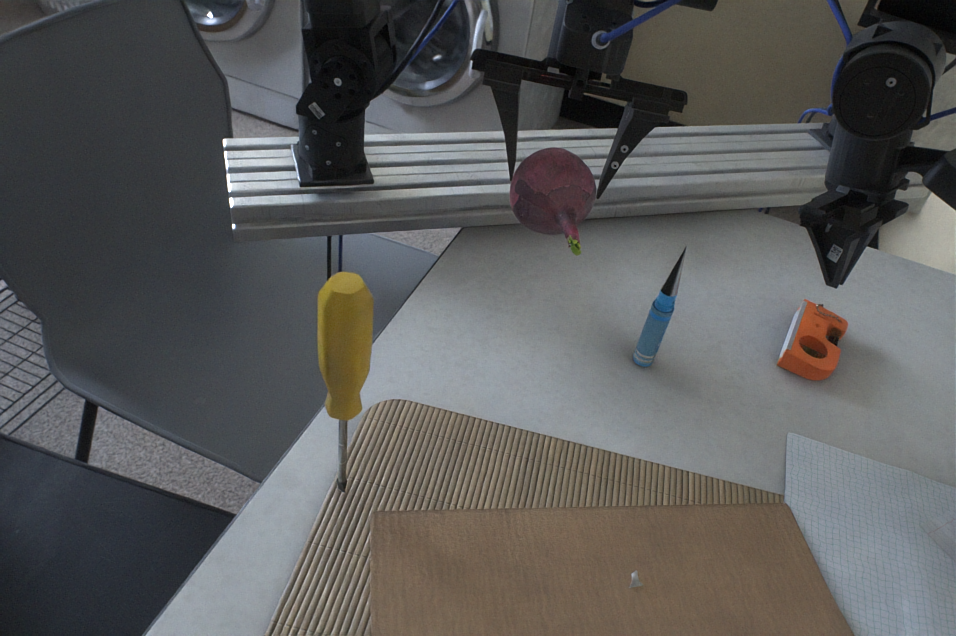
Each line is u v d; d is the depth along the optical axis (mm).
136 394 916
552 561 509
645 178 826
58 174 926
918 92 533
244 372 984
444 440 575
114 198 1019
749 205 883
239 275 1122
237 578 478
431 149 810
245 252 1154
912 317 777
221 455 856
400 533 509
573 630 474
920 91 532
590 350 676
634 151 867
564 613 482
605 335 693
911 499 595
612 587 501
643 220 840
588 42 509
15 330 1581
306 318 1077
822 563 539
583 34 506
